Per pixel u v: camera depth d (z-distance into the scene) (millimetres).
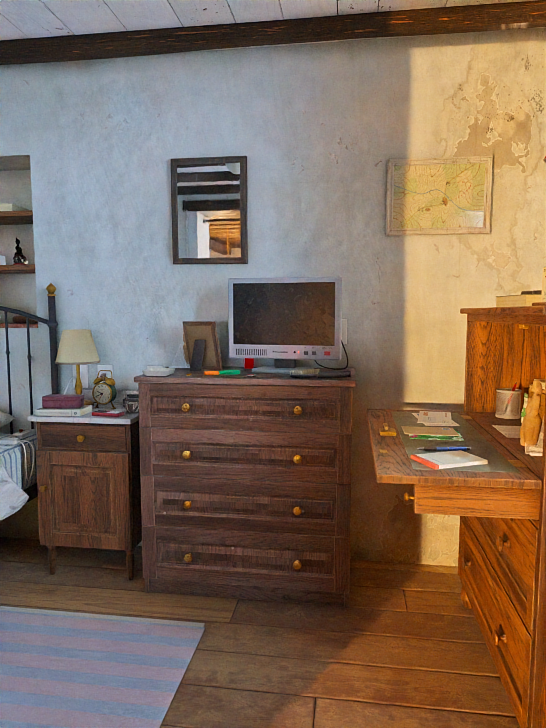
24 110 2510
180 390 2077
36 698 1594
